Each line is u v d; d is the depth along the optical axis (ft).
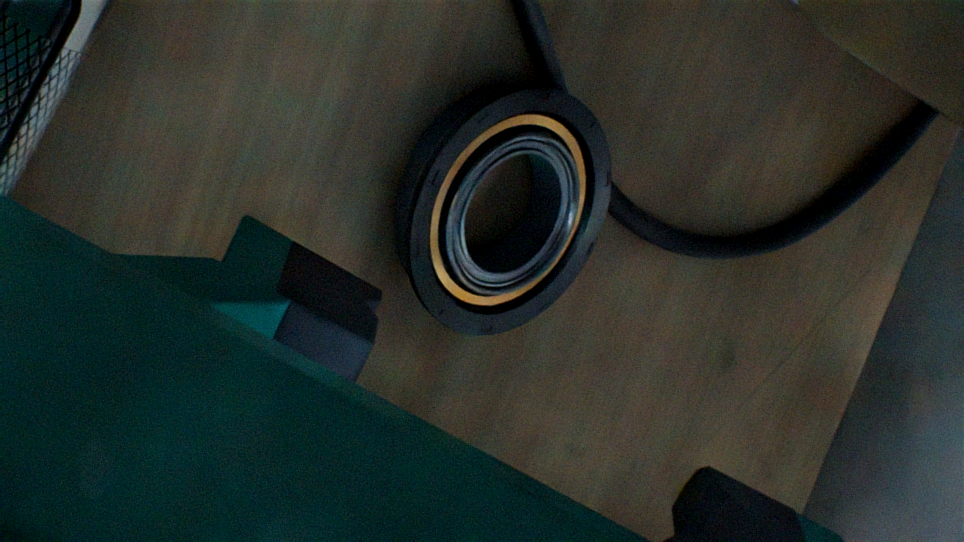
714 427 1.000
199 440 0.337
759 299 0.982
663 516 1.003
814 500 1.315
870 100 0.974
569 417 0.932
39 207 0.718
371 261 0.822
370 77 0.785
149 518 0.305
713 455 1.008
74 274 0.371
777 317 0.996
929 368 1.257
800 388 1.030
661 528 1.005
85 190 0.726
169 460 0.325
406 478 0.366
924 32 0.742
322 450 0.359
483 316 0.839
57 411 0.320
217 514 0.317
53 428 0.314
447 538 0.353
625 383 0.946
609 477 0.966
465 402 0.887
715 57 0.897
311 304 0.514
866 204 1.004
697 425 0.991
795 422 1.039
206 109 0.744
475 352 0.878
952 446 1.234
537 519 0.381
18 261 0.363
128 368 0.347
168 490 0.316
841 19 0.800
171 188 0.749
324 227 0.800
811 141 0.960
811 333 1.018
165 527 0.305
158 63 0.724
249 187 0.770
